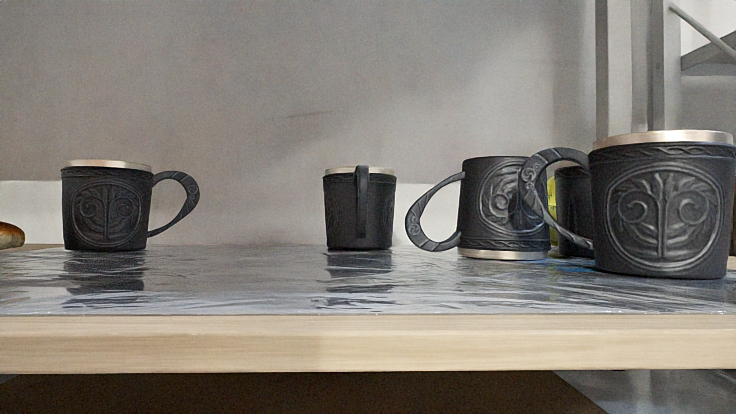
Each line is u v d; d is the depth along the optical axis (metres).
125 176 0.540
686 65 0.798
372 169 0.590
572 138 0.850
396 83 0.840
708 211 0.323
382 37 0.840
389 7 0.842
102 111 0.817
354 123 0.835
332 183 0.598
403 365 0.182
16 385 0.631
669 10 0.811
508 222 0.461
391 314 0.213
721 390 0.675
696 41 0.864
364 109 0.836
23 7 0.816
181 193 0.820
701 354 0.187
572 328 0.188
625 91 0.764
